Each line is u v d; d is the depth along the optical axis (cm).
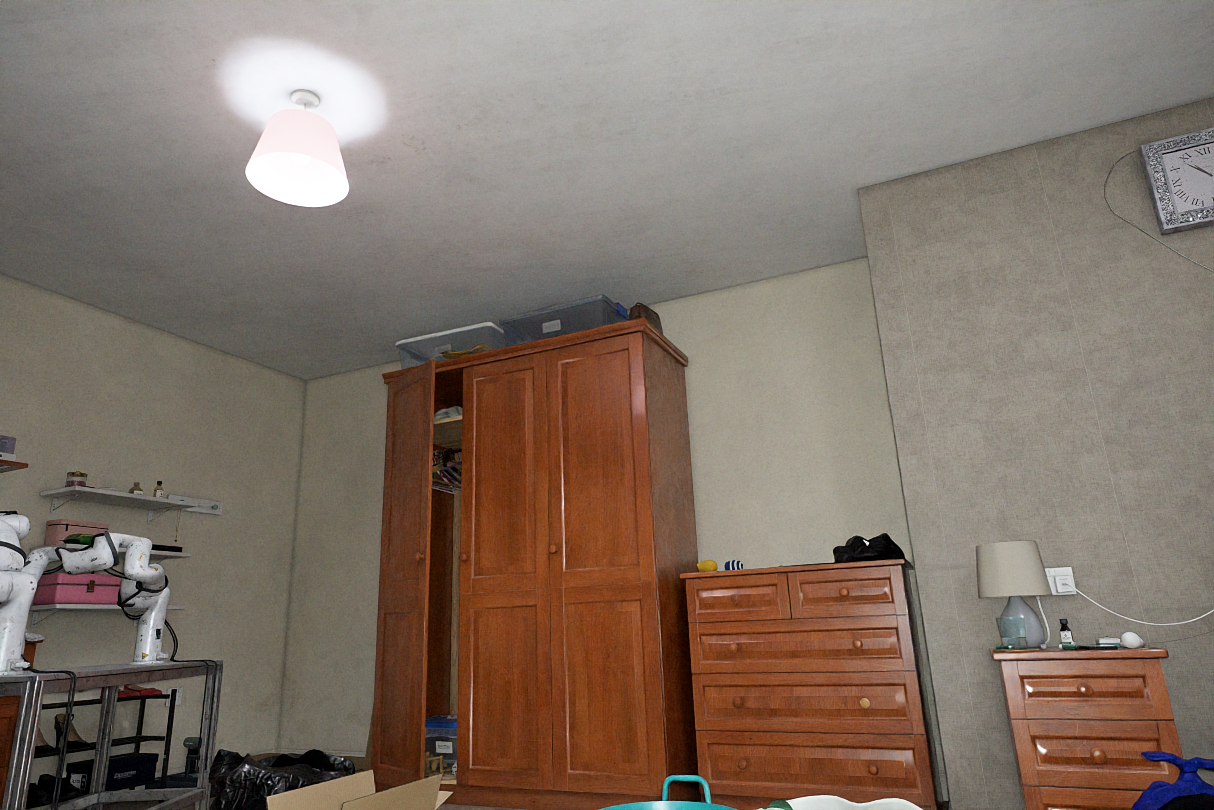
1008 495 259.6
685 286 393.2
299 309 402.6
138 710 378.7
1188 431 242.3
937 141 281.2
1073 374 260.1
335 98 246.5
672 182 300.6
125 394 397.7
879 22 223.9
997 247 280.9
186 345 435.1
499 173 290.2
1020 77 249.2
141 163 275.8
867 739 276.7
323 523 476.6
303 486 491.7
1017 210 281.1
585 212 319.7
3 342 348.8
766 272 381.1
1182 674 228.2
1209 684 225.0
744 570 309.6
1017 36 231.4
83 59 226.1
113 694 320.8
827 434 356.3
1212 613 228.7
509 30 221.5
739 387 380.6
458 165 284.3
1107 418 252.7
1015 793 238.5
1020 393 265.7
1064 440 256.4
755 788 288.8
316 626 458.9
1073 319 264.3
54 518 357.0
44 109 246.3
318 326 425.4
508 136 268.8
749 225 335.4
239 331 428.0
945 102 259.9
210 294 381.3
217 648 423.4
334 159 233.0
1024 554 235.5
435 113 255.4
